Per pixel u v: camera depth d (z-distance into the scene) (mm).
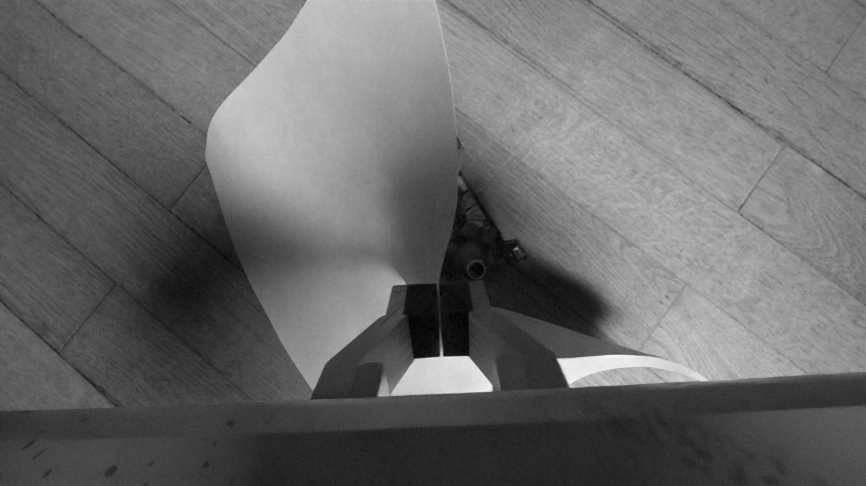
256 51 211
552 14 209
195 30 213
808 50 204
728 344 191
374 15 97
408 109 104
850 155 198
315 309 192
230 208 191
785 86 202
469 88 206
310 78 139
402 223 153
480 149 203
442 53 77
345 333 193
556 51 207
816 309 191
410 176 126
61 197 205
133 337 198
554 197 199
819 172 197
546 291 195
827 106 200
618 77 204
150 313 199
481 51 208
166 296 199
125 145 207
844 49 203
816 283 192
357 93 128
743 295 193
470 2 210
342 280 196
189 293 199
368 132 137
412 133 109
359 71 120
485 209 186
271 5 213
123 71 211
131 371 196
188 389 195
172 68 211
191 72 210
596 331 193
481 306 80
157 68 211
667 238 196
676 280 194
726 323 191
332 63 127
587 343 127
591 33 207
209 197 204
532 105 204
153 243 202
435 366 192
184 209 203
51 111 210
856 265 193
